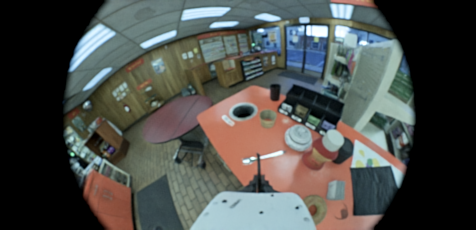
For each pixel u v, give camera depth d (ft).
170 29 4.911
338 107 1.121
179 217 2.007
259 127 1.532
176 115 3.083
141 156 4.539
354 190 0.401
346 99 2.333
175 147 4.954
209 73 12.883
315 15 4.546
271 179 0.893
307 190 0.679
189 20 4.806
